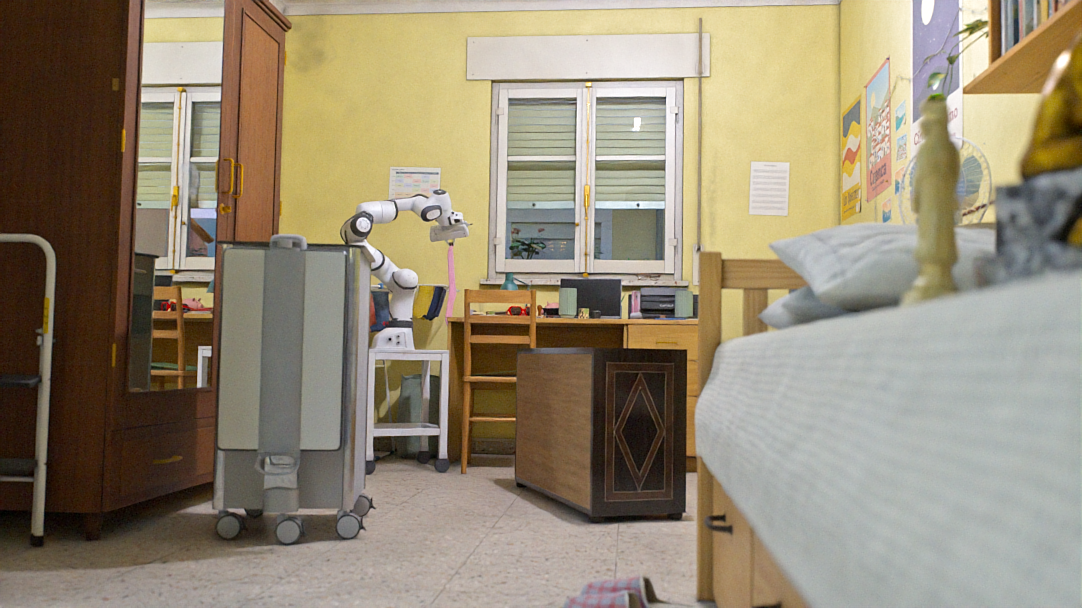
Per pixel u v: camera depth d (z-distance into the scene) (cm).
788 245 179.5
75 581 216.7
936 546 47.8
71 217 265.6
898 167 393.8
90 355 262.6
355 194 530.6
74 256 264.8
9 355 265.0
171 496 345.4
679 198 516.8
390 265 442.6
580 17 523.8
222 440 259.1
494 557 250.4
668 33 518.3
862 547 60.7
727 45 514.6
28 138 268.3
